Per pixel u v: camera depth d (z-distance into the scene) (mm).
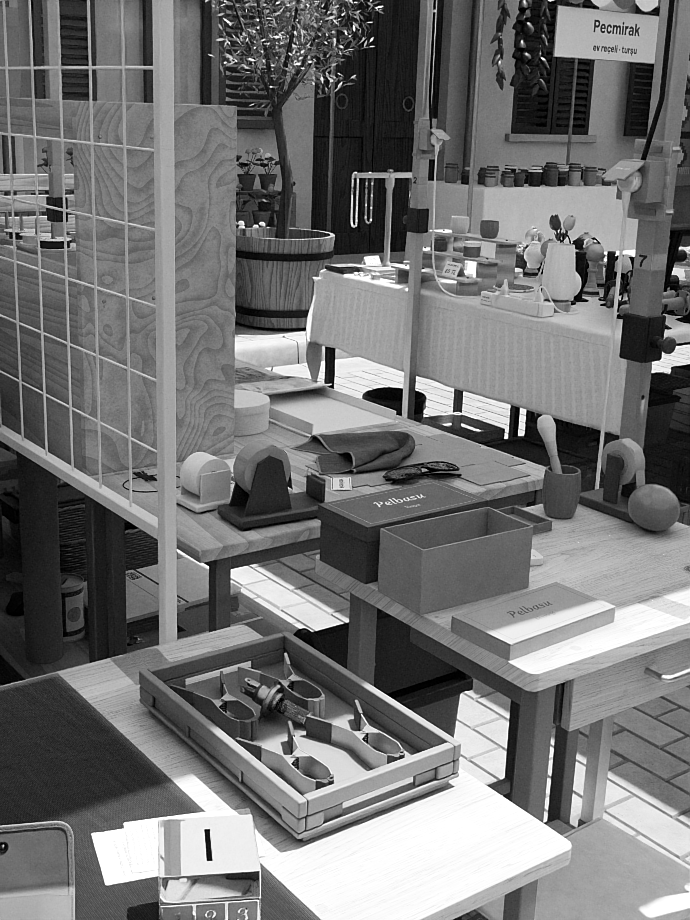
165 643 1694
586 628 1492
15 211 6187
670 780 2591
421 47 3904
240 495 1851
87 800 1190
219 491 1885
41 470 2505
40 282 1885
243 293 6782
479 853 1129
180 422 2114
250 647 1431
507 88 9567
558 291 3814
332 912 1040
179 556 3271
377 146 9082
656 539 1830
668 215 2029
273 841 1136
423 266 4387
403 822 1174
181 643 1540
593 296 4180
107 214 1936
